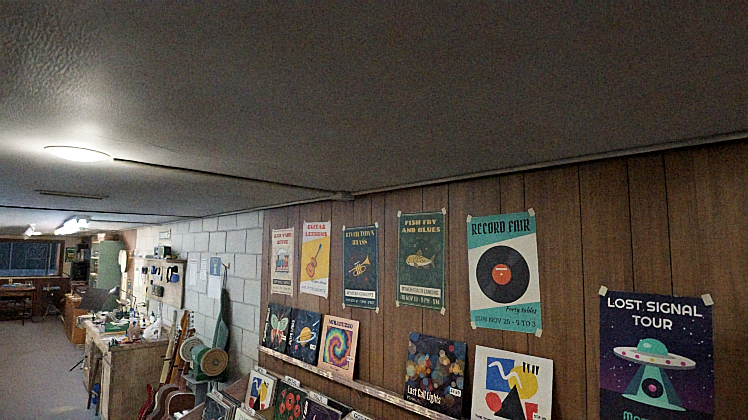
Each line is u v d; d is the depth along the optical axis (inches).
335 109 34.54
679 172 44.38
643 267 46.29
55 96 31.54
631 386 46.04
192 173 60.84
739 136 38.00
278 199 95.18
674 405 42.78
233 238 131.07
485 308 61.24
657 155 46.12
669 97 30.45
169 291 173.53
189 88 30.15
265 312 111.41
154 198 95.68
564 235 53.42
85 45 23.56
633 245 47.26
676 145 41.89
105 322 175.06
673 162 44.88
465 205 65.55
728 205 40.89
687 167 43.85
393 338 74.90
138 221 176.12
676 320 43.42
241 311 122.56
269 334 106.05
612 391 47.47
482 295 61.82
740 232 39.98
